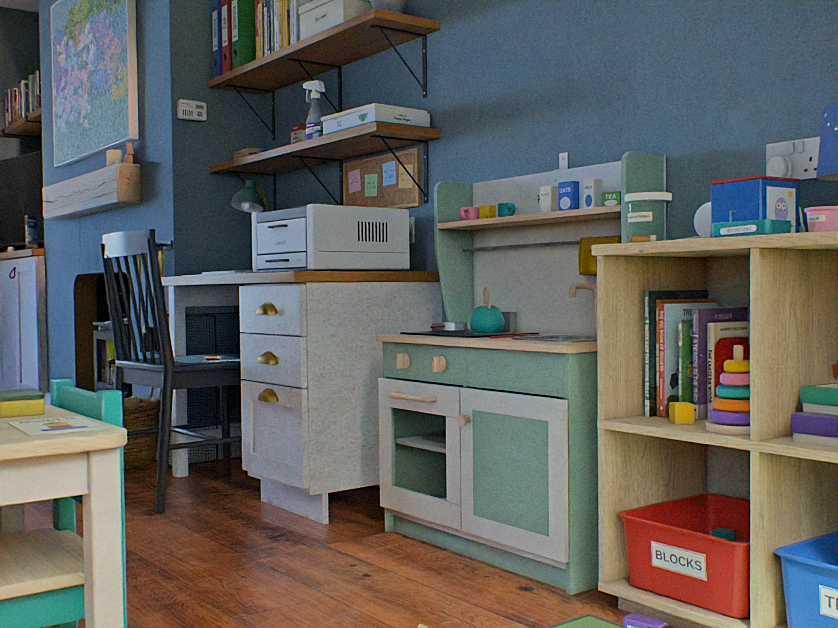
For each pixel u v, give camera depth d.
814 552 1.734
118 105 4.024
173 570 2.301
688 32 2.218
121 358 3.183
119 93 4.010
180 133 3.690
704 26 2.183
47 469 1.198
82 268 4.589
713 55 2.165
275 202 3.844
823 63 1.954
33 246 5.365
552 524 2.094
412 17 2.896
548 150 2.597
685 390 1.949
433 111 3.001
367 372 2.825
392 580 2.202
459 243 2.780
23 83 5.787
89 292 4.762
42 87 5.044
